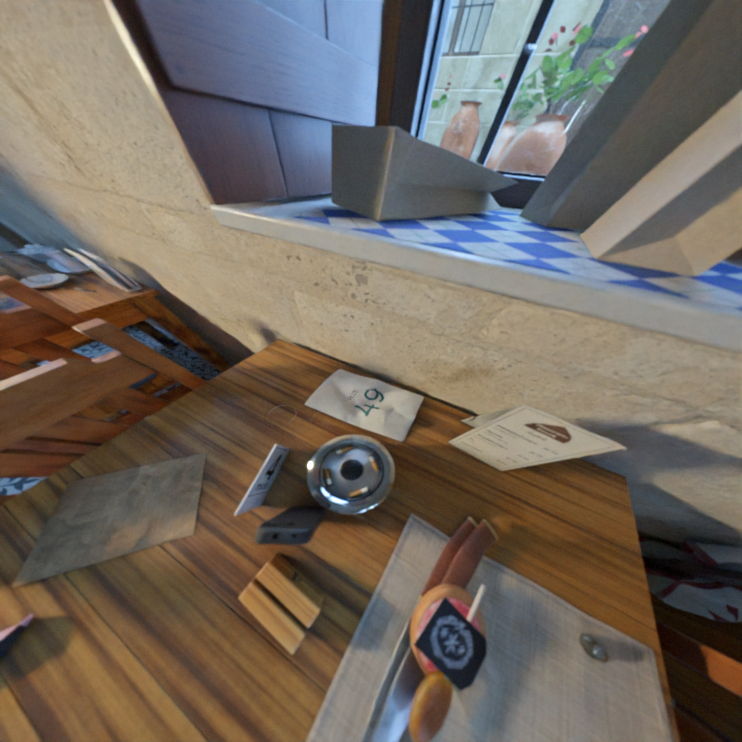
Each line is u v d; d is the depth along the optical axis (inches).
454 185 10.85
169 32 5.53
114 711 6.96
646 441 11.11
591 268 6.99
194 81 6.29
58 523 9.91
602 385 9.55
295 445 13.52
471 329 10.26
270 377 17.28
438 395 17.23
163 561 9.47
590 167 9.23
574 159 10.21
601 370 8.91
